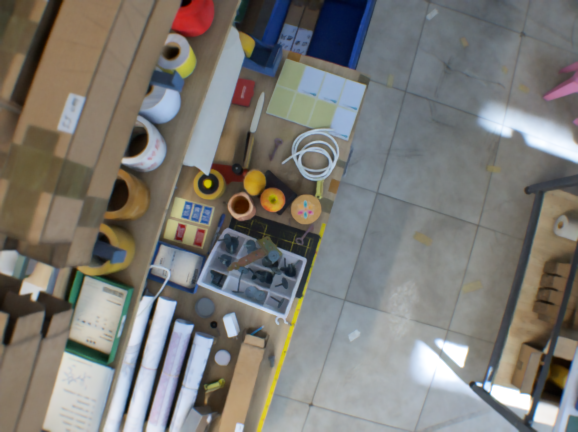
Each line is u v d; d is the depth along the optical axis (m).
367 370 2.092
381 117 2.183
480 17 2.225
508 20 2.224
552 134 2.178
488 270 2.126
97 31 0.450
